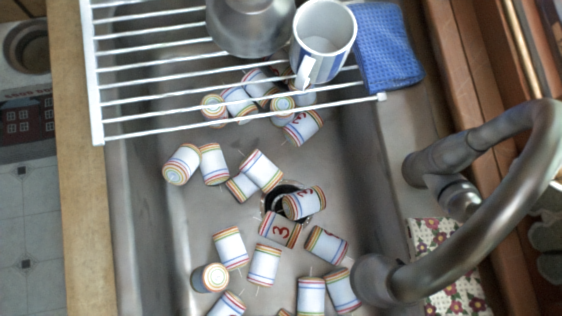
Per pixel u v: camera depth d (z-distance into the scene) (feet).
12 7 4.144
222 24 2.098
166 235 2.640
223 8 2.066
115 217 2.076
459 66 2.092
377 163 2.303
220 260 2.695
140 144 2.455
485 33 2.115
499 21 1.997
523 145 1.967
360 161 2.581
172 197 2.760
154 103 2.862
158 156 2.764
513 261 1.893
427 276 1.046
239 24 2.069
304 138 2.761
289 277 2.687
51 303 4.798
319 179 2.832
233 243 2.565
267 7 2.048
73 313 1.987
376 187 2.374
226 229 2.579
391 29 2.255
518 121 1.304
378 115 2.241
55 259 4.902
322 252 2.586
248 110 2.748
